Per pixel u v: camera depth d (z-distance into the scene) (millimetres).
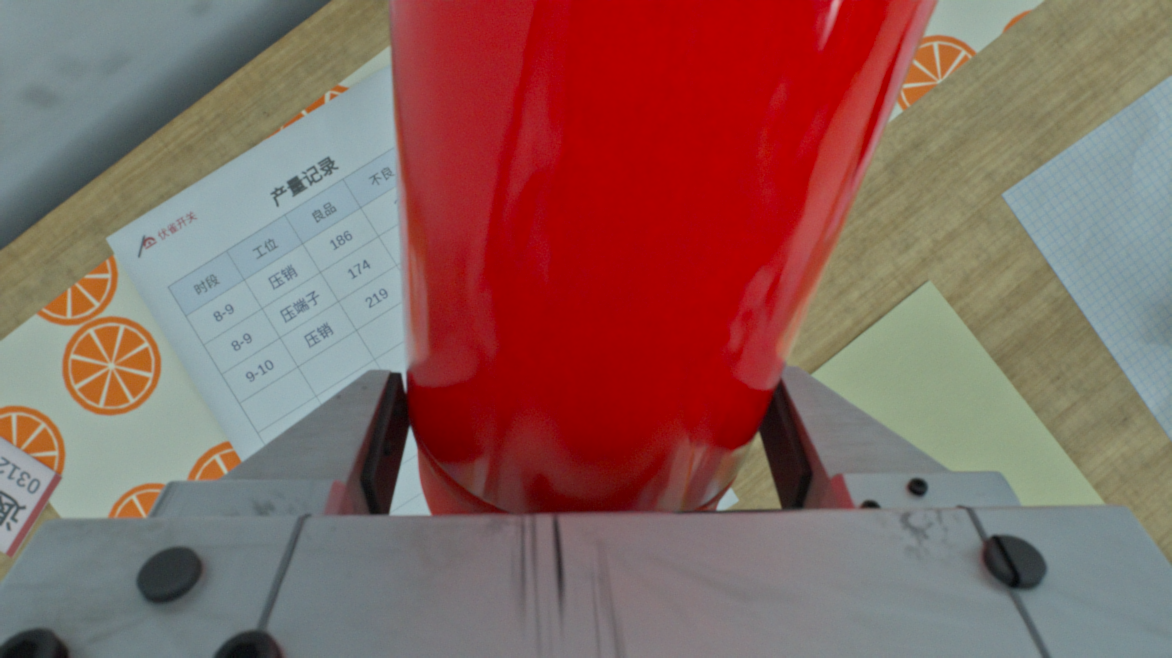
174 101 413
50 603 72
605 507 111
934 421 376
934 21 385
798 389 129
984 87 385
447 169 84
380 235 373
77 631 70
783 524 81
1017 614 72
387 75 376
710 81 68
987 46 386
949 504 100
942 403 376
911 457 113
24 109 344
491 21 70
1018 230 382
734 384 101
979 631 71
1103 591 74
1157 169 385
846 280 380
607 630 71
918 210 382
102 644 69
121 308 370
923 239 381
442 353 104
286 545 78
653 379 94
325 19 379
